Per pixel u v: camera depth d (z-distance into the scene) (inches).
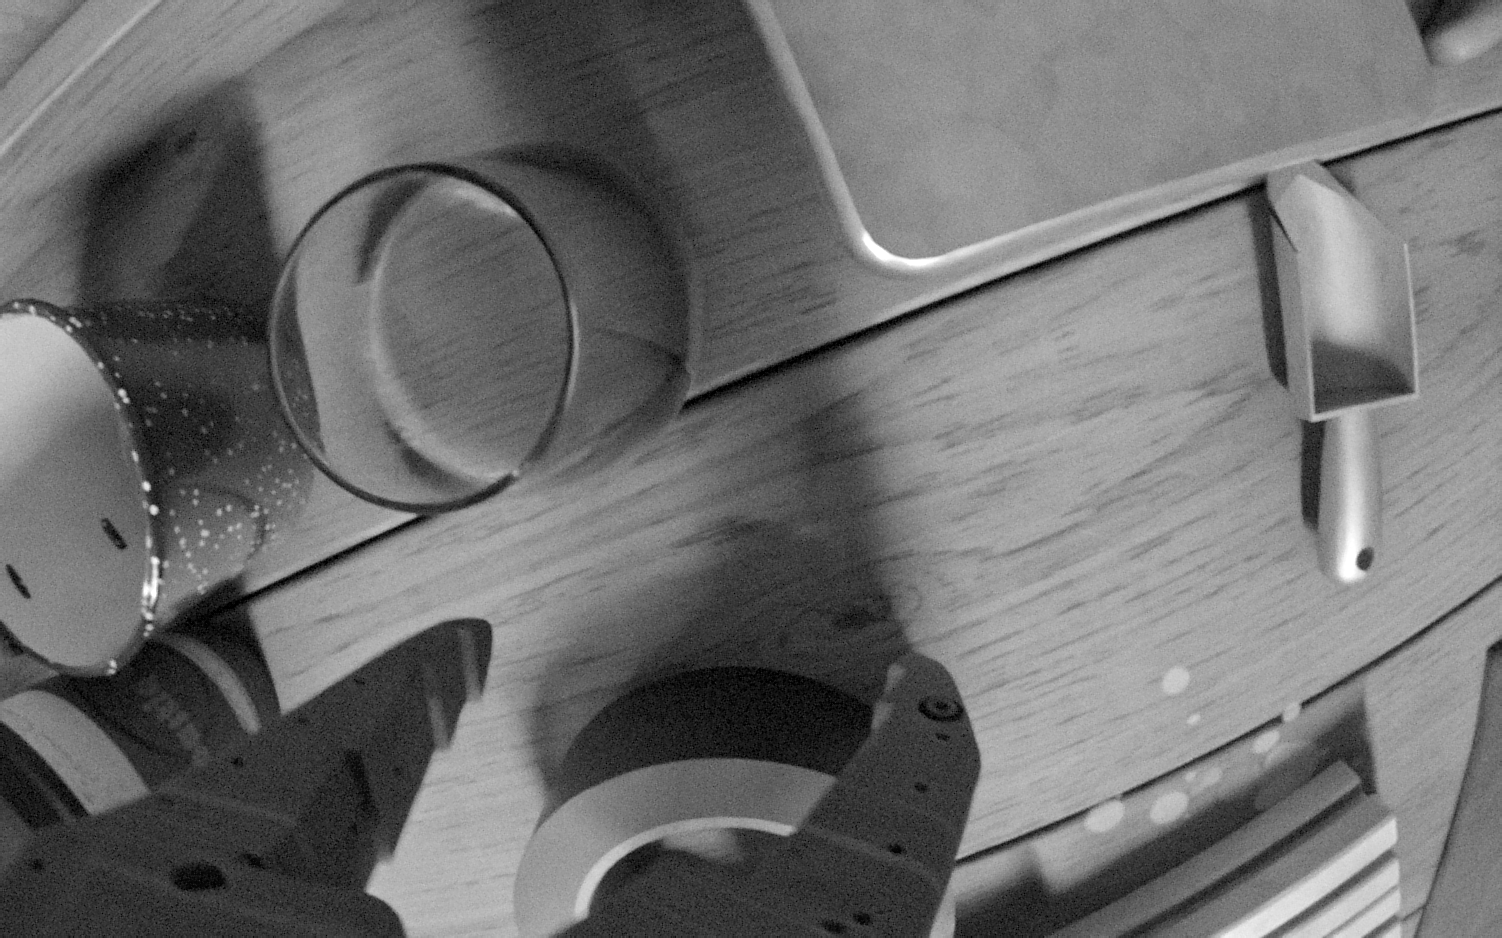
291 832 2.48
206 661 8.36
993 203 6.06
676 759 7.25
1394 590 8.56
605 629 8.98
